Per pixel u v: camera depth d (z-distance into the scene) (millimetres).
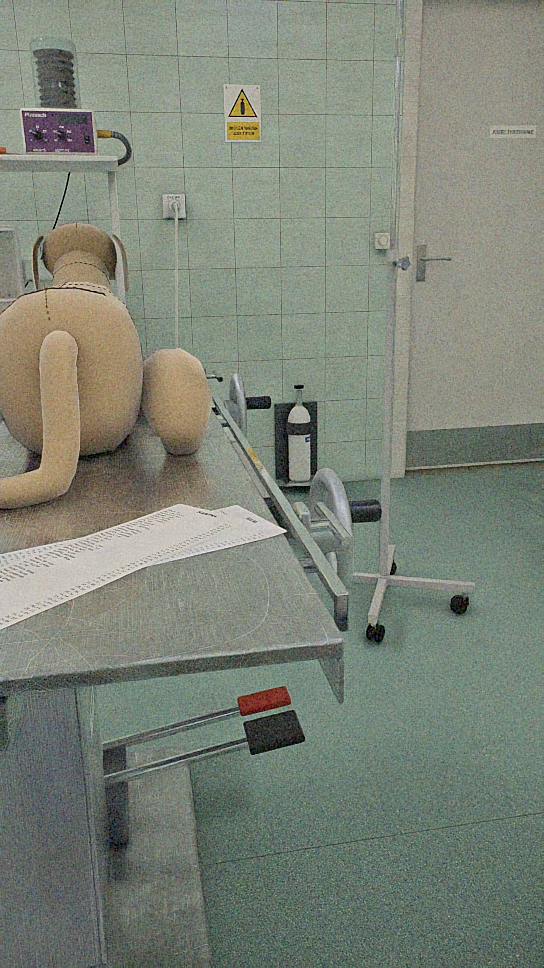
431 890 1307
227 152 3115
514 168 3436
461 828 1443
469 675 1955
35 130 2530
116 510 608
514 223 3507
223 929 1240
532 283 3605
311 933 1229
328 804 1510
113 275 2915
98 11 2895
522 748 1669
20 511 611
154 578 478
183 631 410
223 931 1236
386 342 2112
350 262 3333
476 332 3622
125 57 2953
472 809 1491
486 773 1591
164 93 3012
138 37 2942
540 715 1785
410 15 3095
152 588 464
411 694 1876
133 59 2960
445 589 2274
